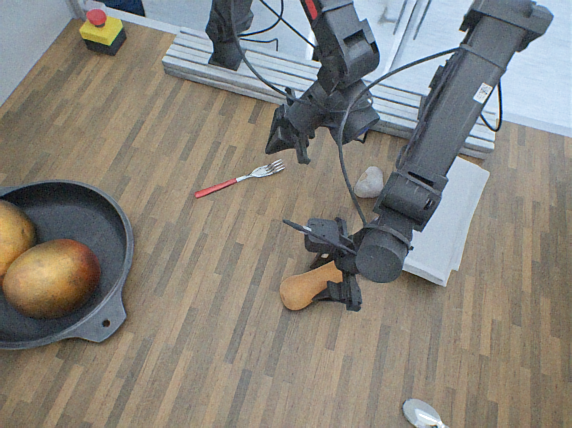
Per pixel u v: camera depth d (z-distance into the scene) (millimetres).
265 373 675
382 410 662
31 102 891
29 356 665
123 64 958
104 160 838
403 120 885
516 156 912
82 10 984
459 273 777
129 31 1007
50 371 657
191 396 653
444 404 672
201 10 1567
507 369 704
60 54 959
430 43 1511
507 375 700
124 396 647
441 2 1372
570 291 776
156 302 716
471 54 480
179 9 1594
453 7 1375
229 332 701
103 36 919
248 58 938
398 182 533
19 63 898
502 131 942
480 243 809
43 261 600
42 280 590
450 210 731
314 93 653
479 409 673
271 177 846
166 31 1016
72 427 624
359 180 822
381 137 912
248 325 708
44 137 854
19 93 900
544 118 1655
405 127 883
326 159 875
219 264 754
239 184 834
